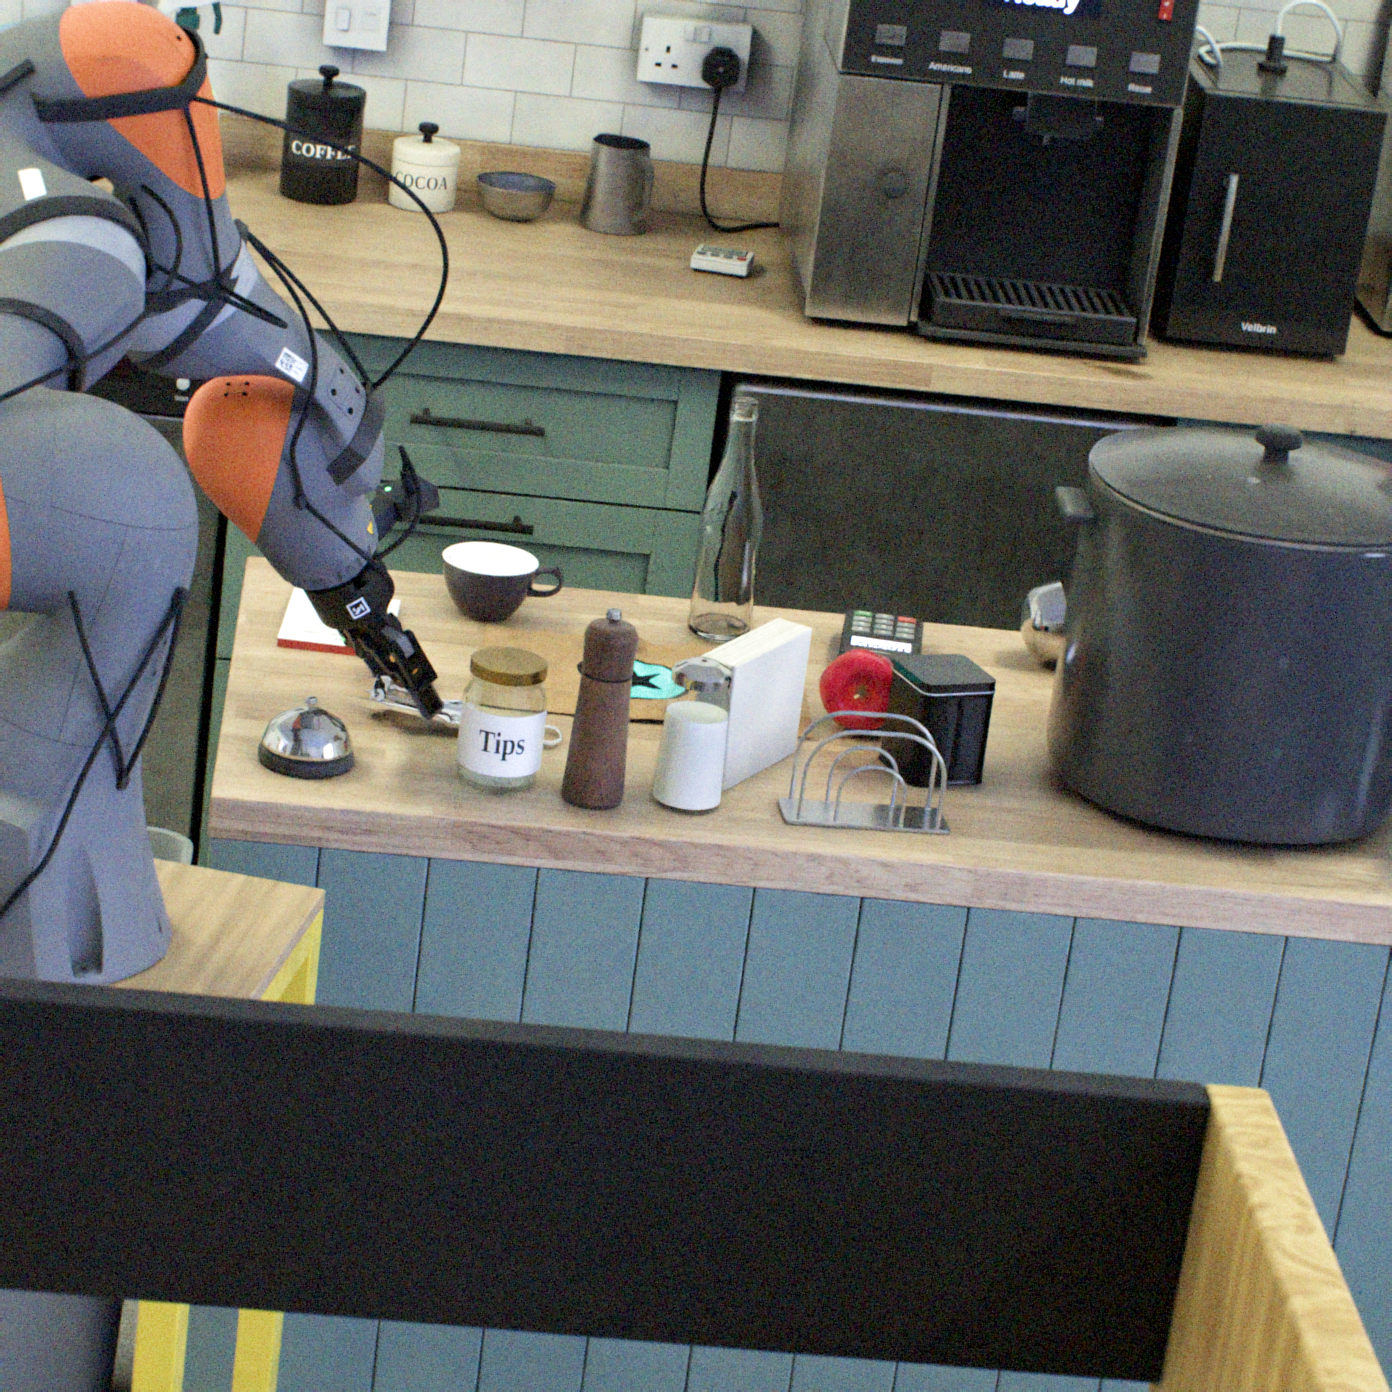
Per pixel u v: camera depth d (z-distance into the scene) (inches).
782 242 224.13
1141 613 146.37
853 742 153.87
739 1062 60.23
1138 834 148.64
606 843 142.91
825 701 153.98
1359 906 145.21
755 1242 61.24
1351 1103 148.02
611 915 143.96
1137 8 203.30
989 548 208.92
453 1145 60.42
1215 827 147.55
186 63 133.15
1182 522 144.49
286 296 202.22
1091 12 203.21
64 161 133.43
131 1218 60.57
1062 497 149.73
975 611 210.09
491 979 144.59
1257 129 209.19
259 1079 59.89
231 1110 60.04
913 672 149.99
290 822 142.04
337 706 150.90
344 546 144.40
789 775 149.92
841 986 145.37
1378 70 226.80
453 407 206.15
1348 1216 149.64
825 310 208.05
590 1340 149.87
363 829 142.26
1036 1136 60.85
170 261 135.99
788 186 221.72
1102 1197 61.27
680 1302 61.53
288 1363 149.56
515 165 225.91
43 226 128.18
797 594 209.27
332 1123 60.20
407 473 146.72
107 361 129.36
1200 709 146.17
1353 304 212.74
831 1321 61.77
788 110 225.92
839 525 208.09
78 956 127.55
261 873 142.74
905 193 206.12
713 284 213.99
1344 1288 55.88
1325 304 212.63
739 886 143.86
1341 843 150.25
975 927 144.83
